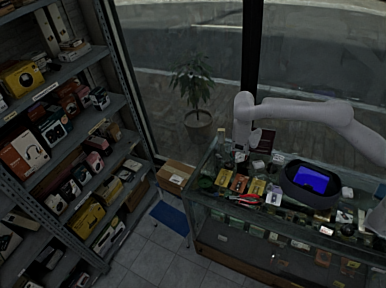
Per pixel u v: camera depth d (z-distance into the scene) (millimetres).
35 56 1088
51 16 1191
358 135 728
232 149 991
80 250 1471
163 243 1962
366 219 944
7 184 942
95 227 1623
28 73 965
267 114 736
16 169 1013
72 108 1400
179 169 1724
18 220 1123
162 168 1750
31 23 1210
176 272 1775
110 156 1638
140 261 1868
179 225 1823
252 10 1025
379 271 878
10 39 1132
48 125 1179
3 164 1094
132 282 1749
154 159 2481
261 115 741
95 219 1606
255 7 1009
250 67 1232
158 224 2099
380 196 991
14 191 980
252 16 1044
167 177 1682
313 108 695
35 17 1117
